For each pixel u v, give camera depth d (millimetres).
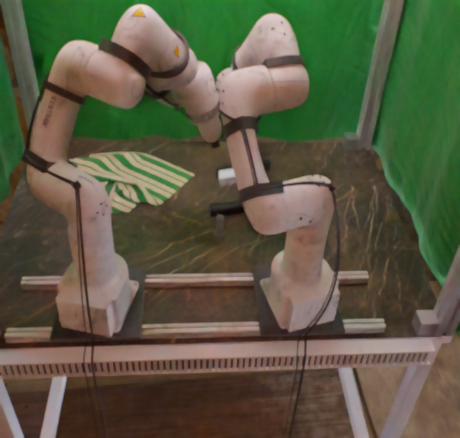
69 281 1018
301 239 977
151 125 1579
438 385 2001
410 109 1338
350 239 1304
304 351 1017
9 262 1188
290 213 906
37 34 1376
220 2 1372
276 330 1054
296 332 1053
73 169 928
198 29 1410
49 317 1082
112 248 992
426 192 1282
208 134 1147
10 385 1909
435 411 1920
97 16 1365
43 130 925
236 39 1421
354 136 1586
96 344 1040
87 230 918
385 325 1087
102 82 865
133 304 1083
